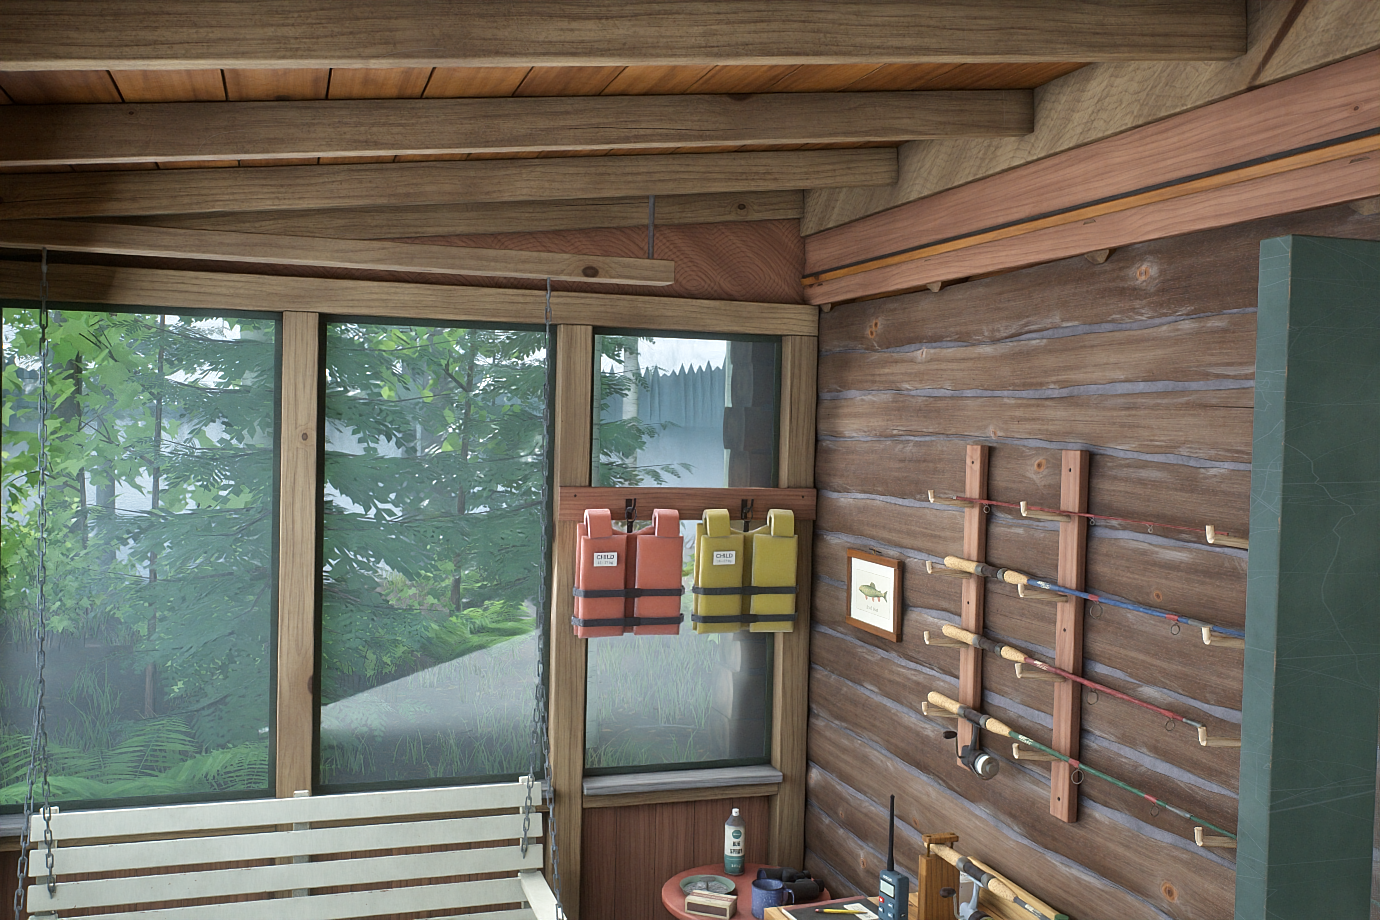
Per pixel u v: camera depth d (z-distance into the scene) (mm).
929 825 3057
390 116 2198
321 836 3029
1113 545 2400
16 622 10109
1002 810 2748
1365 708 810
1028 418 2674
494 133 2255
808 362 3721
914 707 3141
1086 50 1928
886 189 3231
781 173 3073
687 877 3451
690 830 3734
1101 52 1937
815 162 3099
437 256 2842
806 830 3769
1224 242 2125
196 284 3195
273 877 2980
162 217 3204
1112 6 1940
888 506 3301
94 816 2890
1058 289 2577
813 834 3713
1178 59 2018
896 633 3198
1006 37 1885
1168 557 2249
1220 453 2130
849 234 3482
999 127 2570
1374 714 812
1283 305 786
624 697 7414
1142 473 2324
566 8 1679
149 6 1522
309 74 1996
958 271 2913
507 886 3139
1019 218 2673
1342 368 795
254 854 2977
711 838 3755
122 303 3174
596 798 3570
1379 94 1794
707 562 3552
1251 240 2065
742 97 2397
